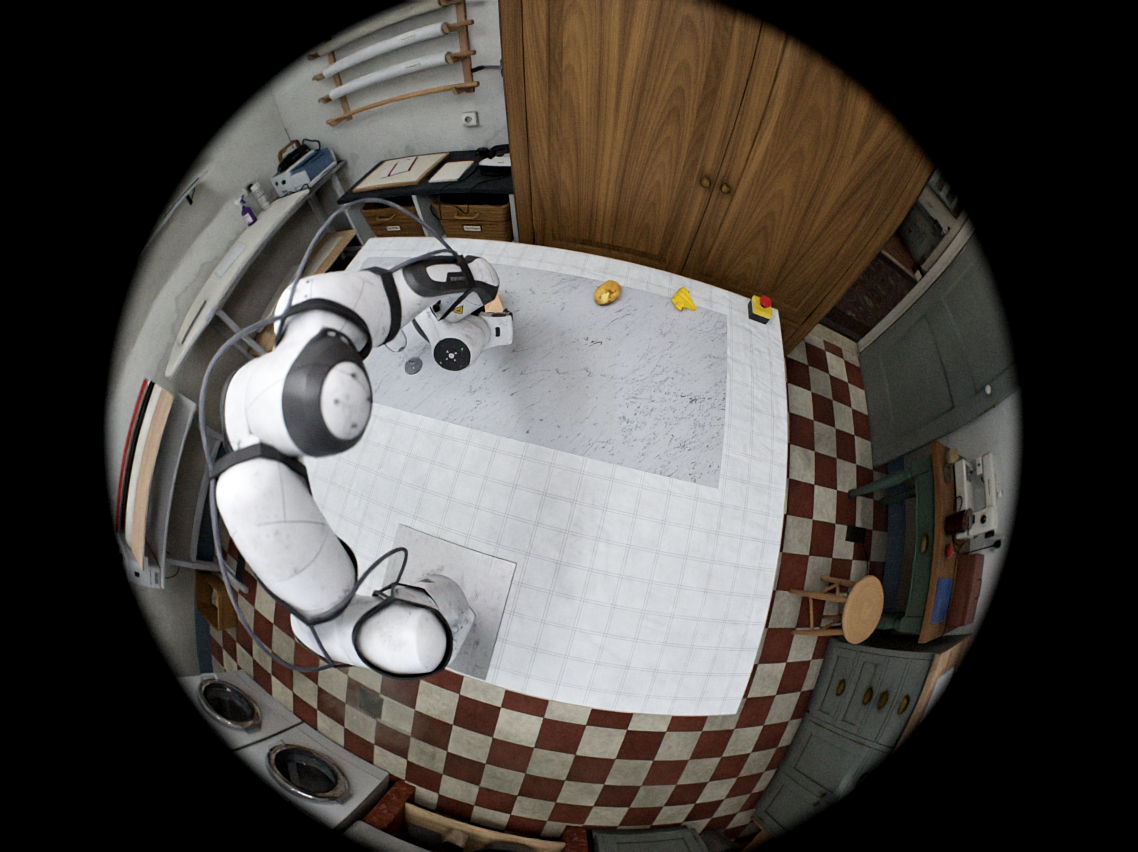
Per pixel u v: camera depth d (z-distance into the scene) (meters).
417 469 0.794
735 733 1.078
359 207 1.341
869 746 0.439
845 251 0.777
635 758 1.063
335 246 1.710
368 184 1.174
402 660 0.316
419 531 0.734
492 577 0.704
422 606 0.374
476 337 0.599
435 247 1.066
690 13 0.244
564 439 0.823
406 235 1.503
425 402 0.852
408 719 1.109
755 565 0.719
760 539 0.741
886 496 1.492
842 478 1.540
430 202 1.319
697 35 0.316
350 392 0.247
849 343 1.885
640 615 0.687
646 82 0.524
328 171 1.224
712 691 0.610
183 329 0.800
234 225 0.986
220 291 0.879
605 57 0.468
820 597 1.105
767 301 0.905
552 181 0.951
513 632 0.672
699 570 0.720
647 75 0.500
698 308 0.972
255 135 0.694
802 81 0.312
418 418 0.840
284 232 1.437
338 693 1.113
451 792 0.940
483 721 1.139
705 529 0.753
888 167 0.384
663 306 0.969
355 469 0.790
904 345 1.305
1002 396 0.451
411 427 0.831
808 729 0.910
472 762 1.040
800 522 1.463
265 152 0.876
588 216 1.064
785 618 1.294
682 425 0.839
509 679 0.631
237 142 0.594
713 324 0.953
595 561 0.730
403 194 1.163
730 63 0.371
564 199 1.012
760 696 1.149
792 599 1.327
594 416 0.844
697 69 0.432
